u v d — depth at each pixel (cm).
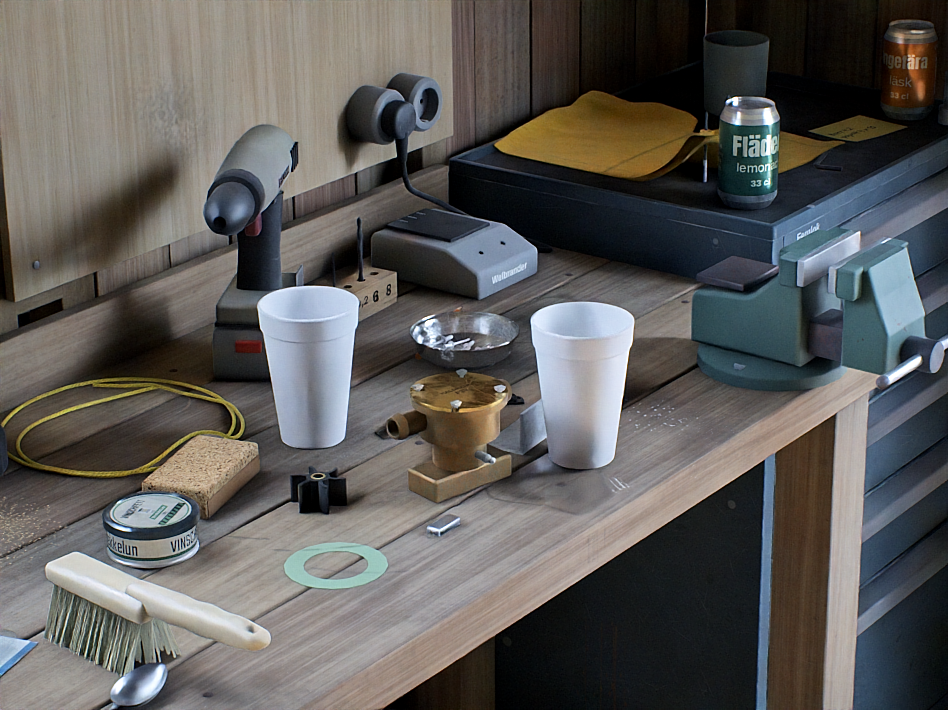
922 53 295.4
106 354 240.3
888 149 287.7
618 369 213.2
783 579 258.3
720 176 266.9
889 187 278.7
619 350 212.0
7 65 222.6
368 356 243.2
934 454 303.3
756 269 239.4
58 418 229.1
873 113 302.3
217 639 174.9
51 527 206.7
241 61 248.5
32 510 210.0
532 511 208.7
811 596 256.7
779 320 233.1
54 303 237.7
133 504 202.5
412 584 196.0
